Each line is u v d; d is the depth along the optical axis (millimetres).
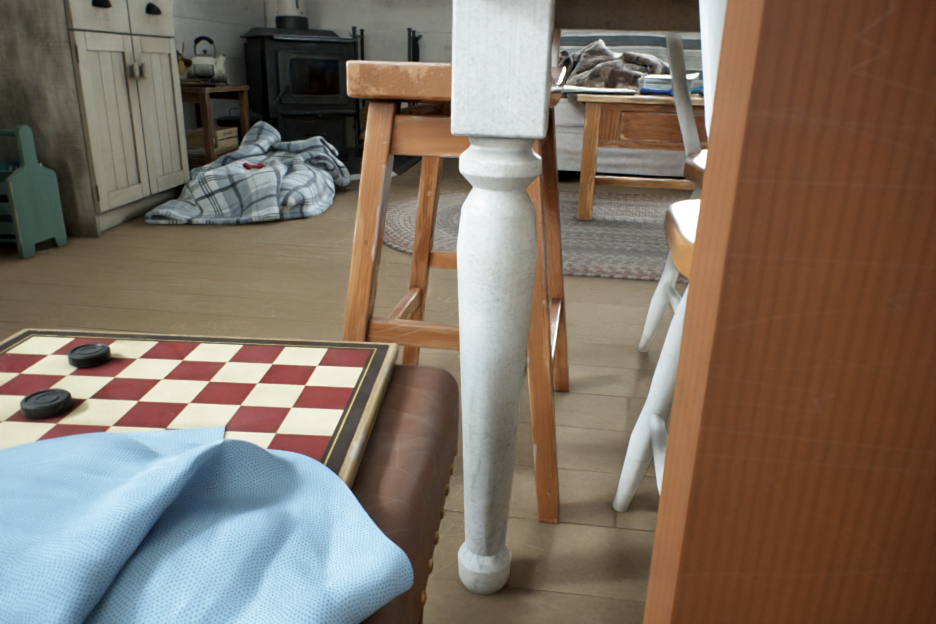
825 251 126
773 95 119
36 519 315
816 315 130
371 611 297
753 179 124
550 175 1206
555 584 860
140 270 2067
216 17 4074
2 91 2280
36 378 491
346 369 520
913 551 142
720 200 137
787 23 115
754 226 126
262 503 356
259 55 3943
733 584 151
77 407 453
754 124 121
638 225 2820
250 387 487
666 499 175
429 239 1289
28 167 2137
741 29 130
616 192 3605
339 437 426
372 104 868
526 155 670
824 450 138
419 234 1288
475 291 706
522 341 736
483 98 637
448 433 497
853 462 138
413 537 374
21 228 2126
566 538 945
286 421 443
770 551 147
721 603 153
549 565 893
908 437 134
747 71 122
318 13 4673
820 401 135
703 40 475
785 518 144
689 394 154
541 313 900
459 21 618
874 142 119
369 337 953
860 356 131
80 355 508
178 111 2924
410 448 441
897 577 144
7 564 287
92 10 2301
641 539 947
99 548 289
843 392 133
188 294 1870
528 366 921
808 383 134
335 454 407
